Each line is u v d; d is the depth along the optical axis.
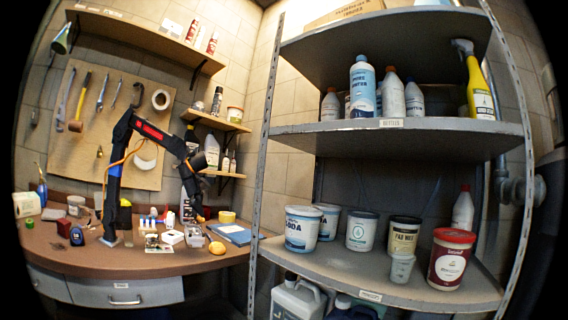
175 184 1.008
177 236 0.631
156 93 0.795
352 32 0.466
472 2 0.318
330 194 0.868
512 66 0.112
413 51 0.449
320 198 0.893
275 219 1.074
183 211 0.857
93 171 0.539
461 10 0.194
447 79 0.494
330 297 0.611
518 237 0.195
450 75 0.462
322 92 0.925
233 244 0.774
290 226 0.556
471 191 0.437
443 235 0.280
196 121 1.081
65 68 0.265
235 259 0.661
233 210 1.360
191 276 1.060
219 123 1.094
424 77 0.556
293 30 1.181
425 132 0.306
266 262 1.081
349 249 0.593
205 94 1.150
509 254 0.220
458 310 0.169
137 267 0.352
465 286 0.216
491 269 0.284
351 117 0.497
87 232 0.329
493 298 0.108
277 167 1.111
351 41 0.509
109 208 0.383
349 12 0.519
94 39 0.404
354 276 0.393
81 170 0.467
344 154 0.744
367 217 0.561
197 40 0.934
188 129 0.973
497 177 0.308
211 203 1.232
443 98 0.545
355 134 0.430
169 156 0.971
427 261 0.423
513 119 0.269
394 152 0.550
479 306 0.129
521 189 0.145
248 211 1.242
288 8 1.264
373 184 0.737
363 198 0.757
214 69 1.071
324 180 0.898
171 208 0.965
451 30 0.277
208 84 1.161
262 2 1.432
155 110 0.831
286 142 0.655
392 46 0.469
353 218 0.596
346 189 0.818
